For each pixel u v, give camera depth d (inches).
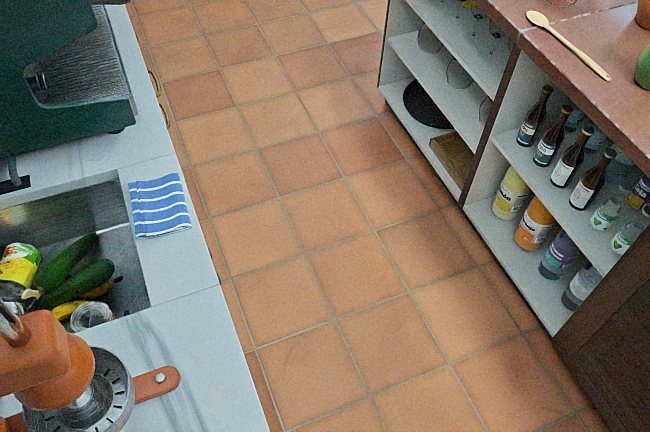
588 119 75.21
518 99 68.88
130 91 46.71
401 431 68.90
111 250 50.98
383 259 84.11
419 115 96.50
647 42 58.51
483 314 78.90
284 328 76.90
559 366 74.48
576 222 64.58
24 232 48.73
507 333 77.21
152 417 34.85
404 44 92.05
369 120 102.36
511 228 82.44
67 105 44.03
